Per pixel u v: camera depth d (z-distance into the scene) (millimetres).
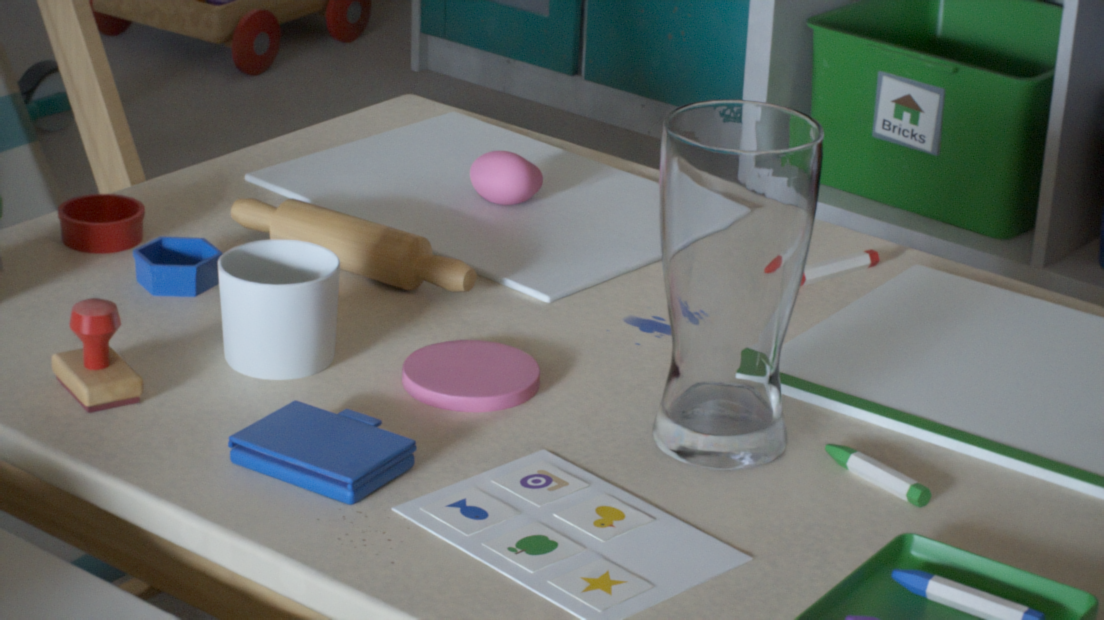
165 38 3504
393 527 1212
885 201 2902
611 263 1524
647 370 1393
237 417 1317
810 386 1366
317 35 3547
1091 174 2773
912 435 1328
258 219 1530
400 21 3626
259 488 1243
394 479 1258
